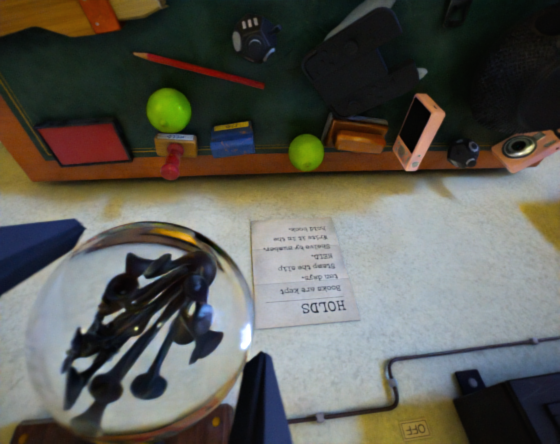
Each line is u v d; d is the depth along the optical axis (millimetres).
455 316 355
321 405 284
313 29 330
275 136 434
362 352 321
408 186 522
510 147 463
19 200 453
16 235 69
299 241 422
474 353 324
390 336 335
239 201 475
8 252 64
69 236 83
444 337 336
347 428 271
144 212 448
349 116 393
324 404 285
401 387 298
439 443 265
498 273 401
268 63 354
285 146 450
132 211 449
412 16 328
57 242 79
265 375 94
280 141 442
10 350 302
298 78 372
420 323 347
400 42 349
